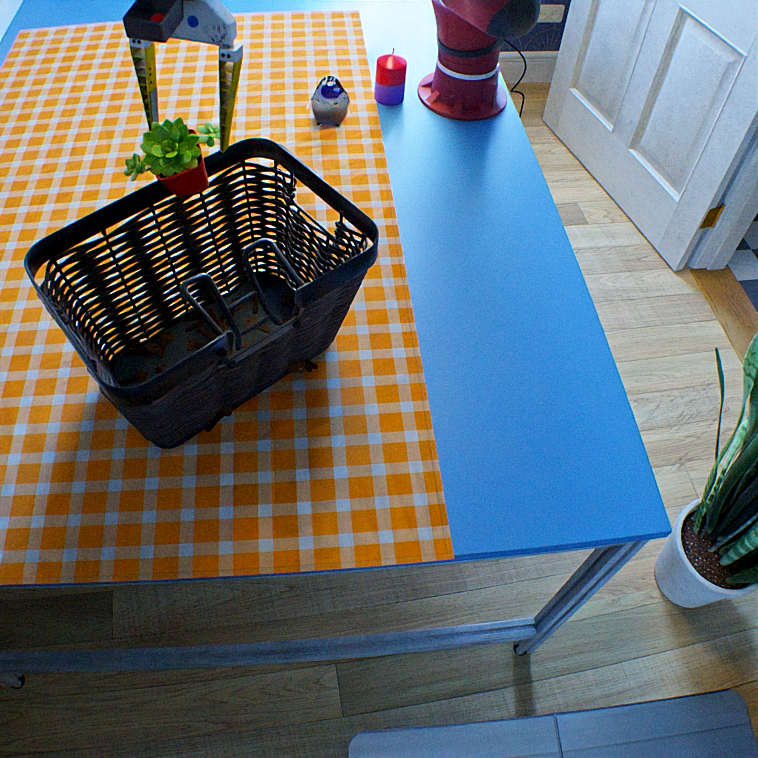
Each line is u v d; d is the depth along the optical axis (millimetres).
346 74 1539
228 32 638
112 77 1518
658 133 2208
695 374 2089
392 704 1508
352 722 1481
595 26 2330
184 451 957
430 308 1129
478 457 970
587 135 2581
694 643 1599
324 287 831
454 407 1018
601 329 1117
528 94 2974
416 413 1009
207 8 622
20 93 1480
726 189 2093
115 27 1664
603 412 1022
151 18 568
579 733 1424
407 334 1094
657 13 2018
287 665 1551
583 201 2550
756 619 1635
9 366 1030
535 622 1410
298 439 976
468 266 1188
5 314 1091
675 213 2246
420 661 1568
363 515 912
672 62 2040
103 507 902
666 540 1762
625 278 2320
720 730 1421
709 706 1453
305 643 1375
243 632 1592
